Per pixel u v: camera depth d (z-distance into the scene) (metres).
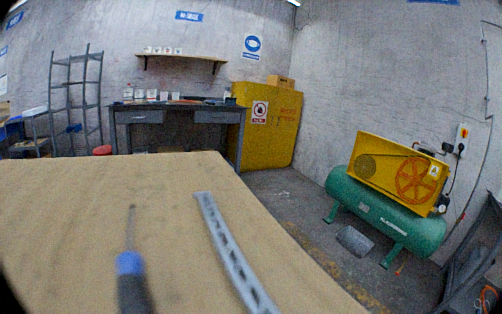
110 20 1.008
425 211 0.635
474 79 0.400
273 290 0.124
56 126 0.998
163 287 0.103
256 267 0.151
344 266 0.865
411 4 0.688
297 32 2.173
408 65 0.957
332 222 1.335
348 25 1.417
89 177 0.217
